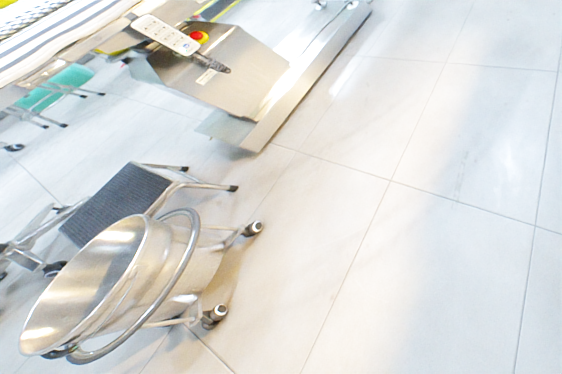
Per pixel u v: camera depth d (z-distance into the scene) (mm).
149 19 882
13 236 1389
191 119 1645
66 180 1583
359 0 1823
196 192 1247
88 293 776
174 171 1246
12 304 1118
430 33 1559
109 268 821
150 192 1017
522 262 751
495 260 771
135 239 860
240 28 1225
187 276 814
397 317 746
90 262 793
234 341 815
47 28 749
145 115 1823
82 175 1572
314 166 1161
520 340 653
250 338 808
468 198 902
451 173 975
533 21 1388
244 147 1225
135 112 1887
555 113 1018
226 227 931
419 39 1550
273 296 867
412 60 1445
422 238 860
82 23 799
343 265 871
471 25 1505
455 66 1327
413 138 1118
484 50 1346
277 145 1303
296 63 1521
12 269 1244
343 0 1745
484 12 1550
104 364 871
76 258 773
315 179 1116
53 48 759
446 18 1613
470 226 845
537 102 1070
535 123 1014
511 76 1192
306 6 2278
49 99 2344
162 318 796
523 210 834
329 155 1178
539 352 632
